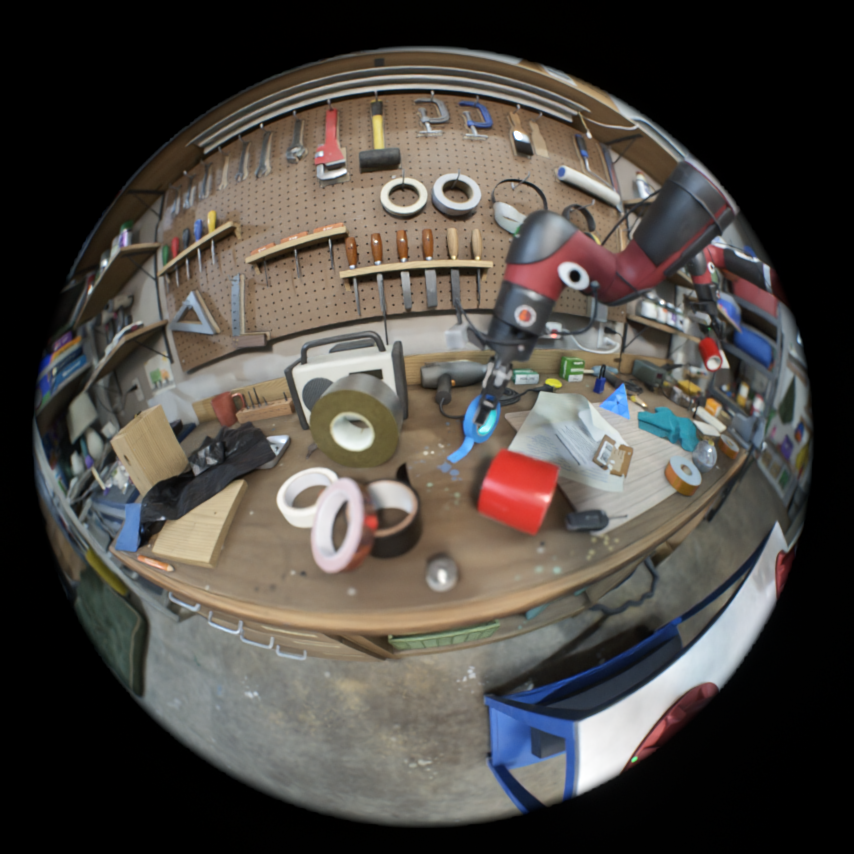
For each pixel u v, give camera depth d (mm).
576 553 239
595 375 703
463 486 360
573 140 222
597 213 407
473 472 384
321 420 360
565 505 304
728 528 685
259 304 514
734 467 245
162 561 211
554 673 576
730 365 800
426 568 254
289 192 343
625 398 464
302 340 637
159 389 594
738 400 614
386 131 263
